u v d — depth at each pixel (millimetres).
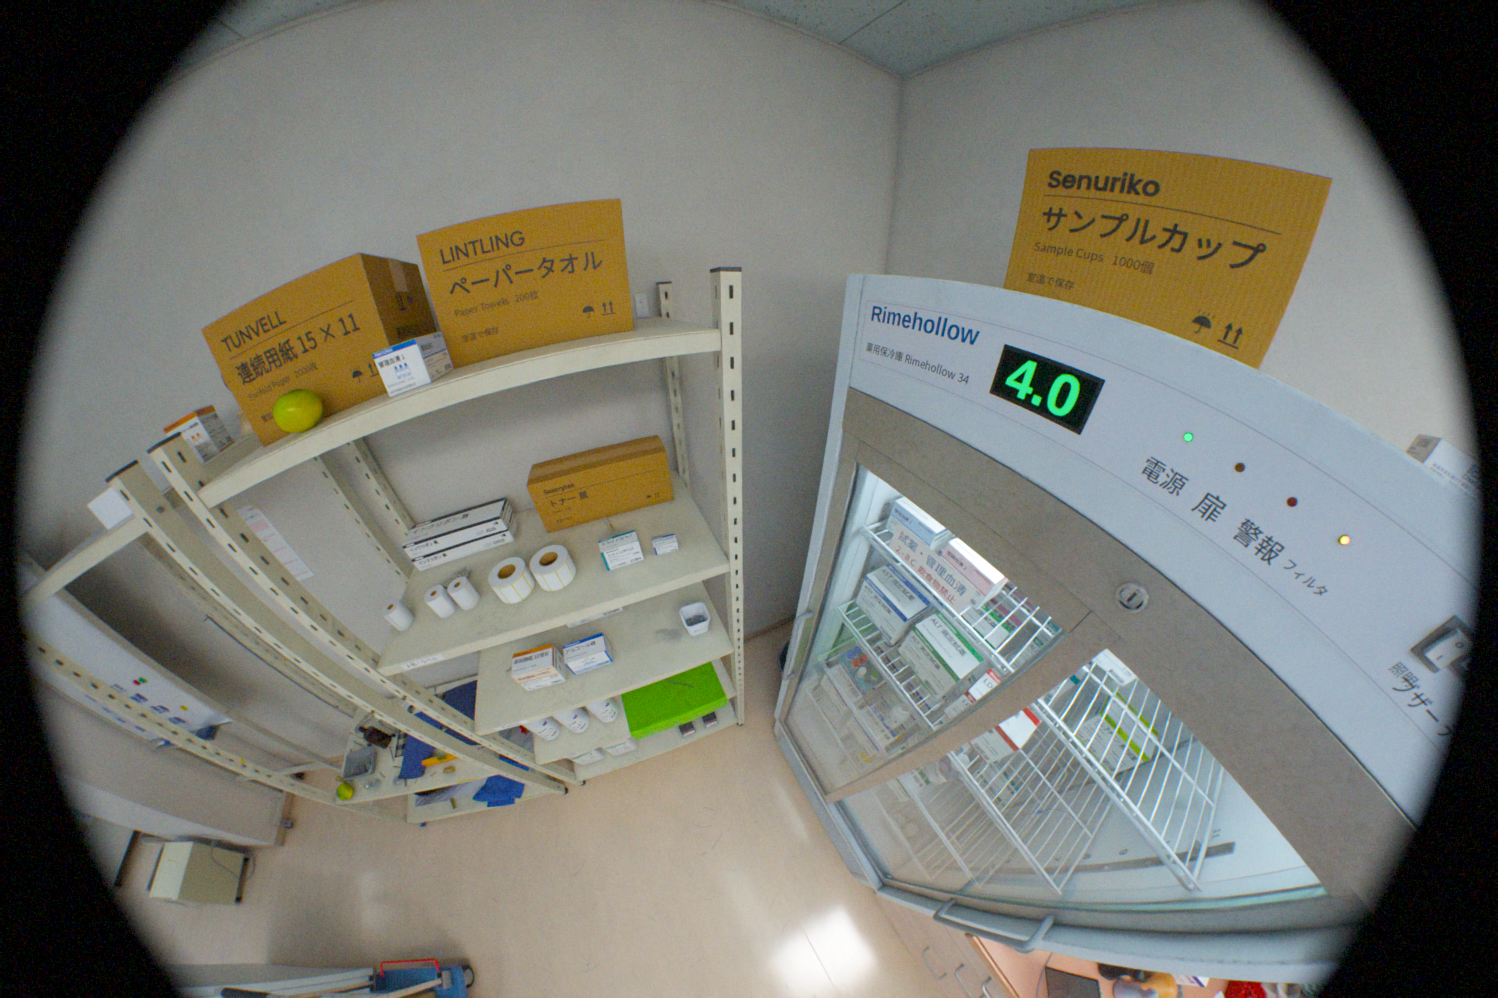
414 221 351
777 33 348
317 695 672
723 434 513
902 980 586
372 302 245
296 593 283
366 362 278
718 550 727
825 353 1002
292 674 580
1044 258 240
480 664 828
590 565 683
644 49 314
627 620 1005
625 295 415
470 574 643
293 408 201
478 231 275
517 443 747
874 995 558
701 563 695
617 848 1020
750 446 1102
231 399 263
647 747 1304
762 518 1341
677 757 1371
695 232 633
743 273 744
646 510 842
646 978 622
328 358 241
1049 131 305
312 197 200
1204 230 92
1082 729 407
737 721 1435
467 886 748
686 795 1232
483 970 502
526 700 763
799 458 1234
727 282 366
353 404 292
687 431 965
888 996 546
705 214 613
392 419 268
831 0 252
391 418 267
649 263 639
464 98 250
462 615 552
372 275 234
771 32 344
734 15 300
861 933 757
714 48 349
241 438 264
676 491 912
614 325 436
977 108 389
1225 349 119
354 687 405
